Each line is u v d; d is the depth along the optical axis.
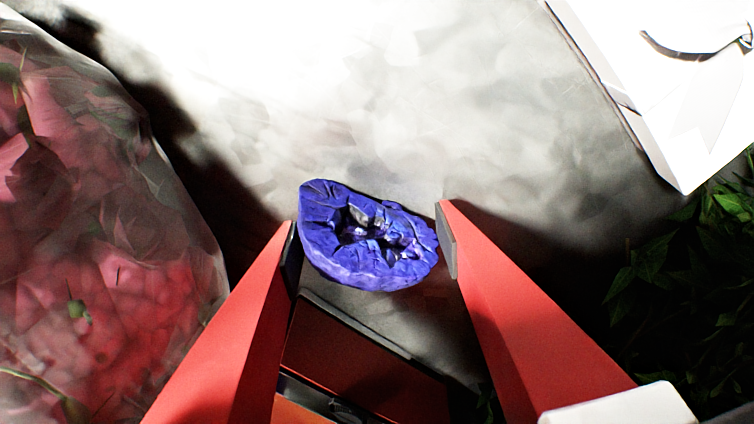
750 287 0.113
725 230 0.145
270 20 0.128
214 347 0.089
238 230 0.176
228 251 0.183
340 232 0.145
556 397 0.066
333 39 0.131
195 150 0.154
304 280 0.192
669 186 0.160
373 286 0.135
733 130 0.106
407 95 0.142
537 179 0.160
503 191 0.163
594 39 0.095
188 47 0.132
